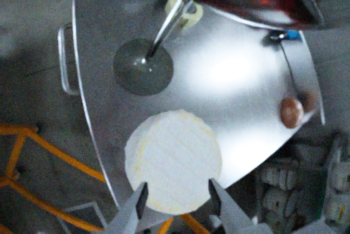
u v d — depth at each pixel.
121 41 0.168
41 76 0.784
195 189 0.145
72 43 0.875
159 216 0.168
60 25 0.838
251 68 0.252
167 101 0.184
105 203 0.879
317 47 0.764
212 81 0.212
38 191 0.711
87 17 0.153
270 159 1.071
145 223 0.160
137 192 0.093
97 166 0.890
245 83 0.240
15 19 0.674
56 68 0.828
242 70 0.241
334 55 0.652
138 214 0.078
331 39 0.630
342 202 0.439
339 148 0.638
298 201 0.998
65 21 0.852
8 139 0.660
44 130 0.777
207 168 0.152
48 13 0.794
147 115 0.174
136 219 0.076
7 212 0.568
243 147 0.226
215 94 0.212
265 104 0.259
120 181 0.156
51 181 0.760
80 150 0.859
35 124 0.754
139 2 0.181
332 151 0.602
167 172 0.136
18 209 0.617
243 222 0.054
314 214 0.933
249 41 0.261
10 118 0.677
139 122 0.170
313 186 0.982
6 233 0.099
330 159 0.552
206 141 0.154
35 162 0.730
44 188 0.732
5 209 0.565
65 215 0.608
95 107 0.153
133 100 0.169
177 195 0.137
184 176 0.141
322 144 0.848
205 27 0.219
